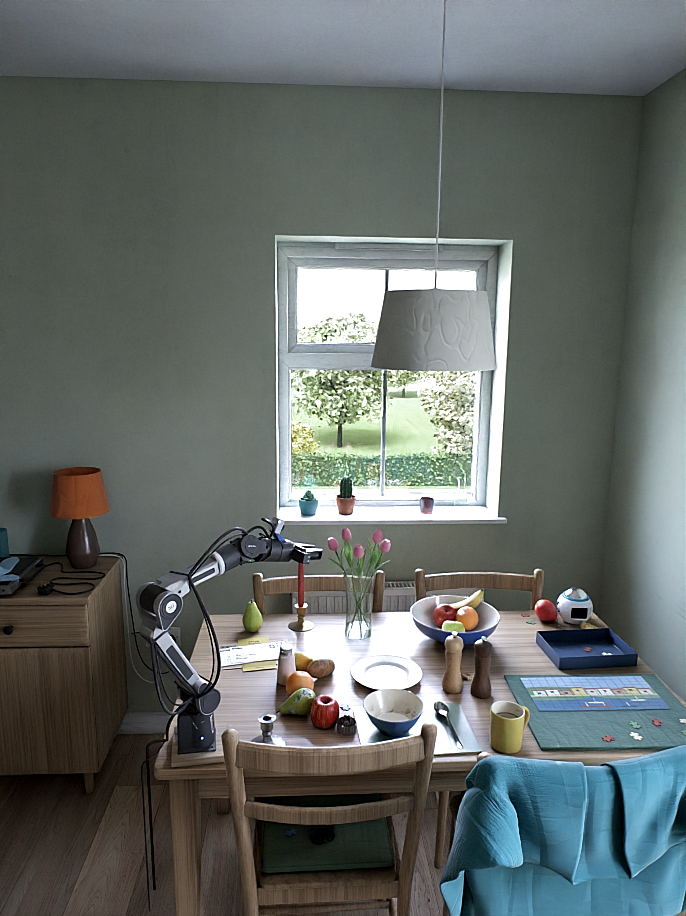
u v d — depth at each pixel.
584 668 2.008
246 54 2.198
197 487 2.731
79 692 2.389
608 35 2.021
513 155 2.556
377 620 2.329
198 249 2.555
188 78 2.417
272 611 2.852
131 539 2.757
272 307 2.612
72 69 2.338
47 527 2.727
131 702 2.895
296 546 1.702
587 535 2.870
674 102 2.329
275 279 2.593
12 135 2.441
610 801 1.343
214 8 1.879
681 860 1.453
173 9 1.887
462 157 2.547
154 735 2.899
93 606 2.412
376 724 1.632
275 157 2.508
